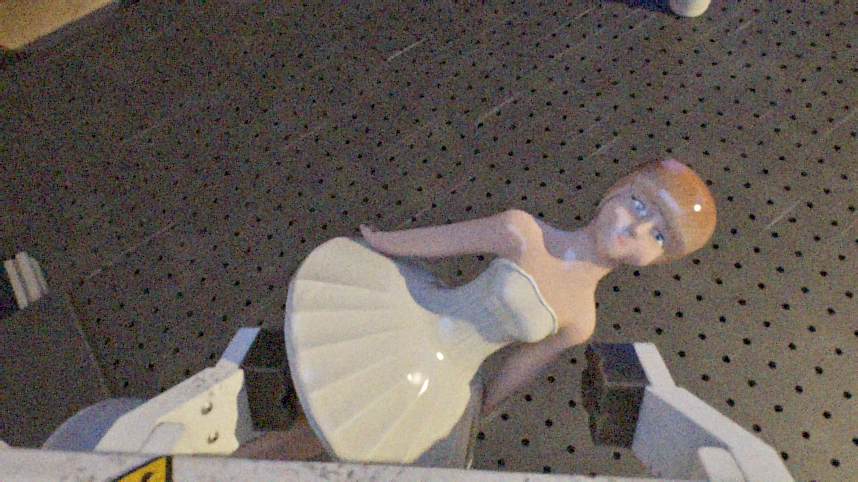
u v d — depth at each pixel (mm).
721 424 104
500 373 142
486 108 613
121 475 82
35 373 480
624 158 566
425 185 571
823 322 470
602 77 620
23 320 506
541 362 134
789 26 632
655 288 497
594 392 128
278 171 596
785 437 430
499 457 441
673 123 581
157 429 100
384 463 114
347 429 110
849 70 595
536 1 687
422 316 126
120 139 641
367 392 114
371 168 587
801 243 505
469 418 131
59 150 637
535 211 545
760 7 650
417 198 564
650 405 114
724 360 472
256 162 604
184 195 591
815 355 458
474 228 128
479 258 533
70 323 501
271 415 123
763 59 612
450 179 572
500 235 124
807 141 557
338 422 110
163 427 101
